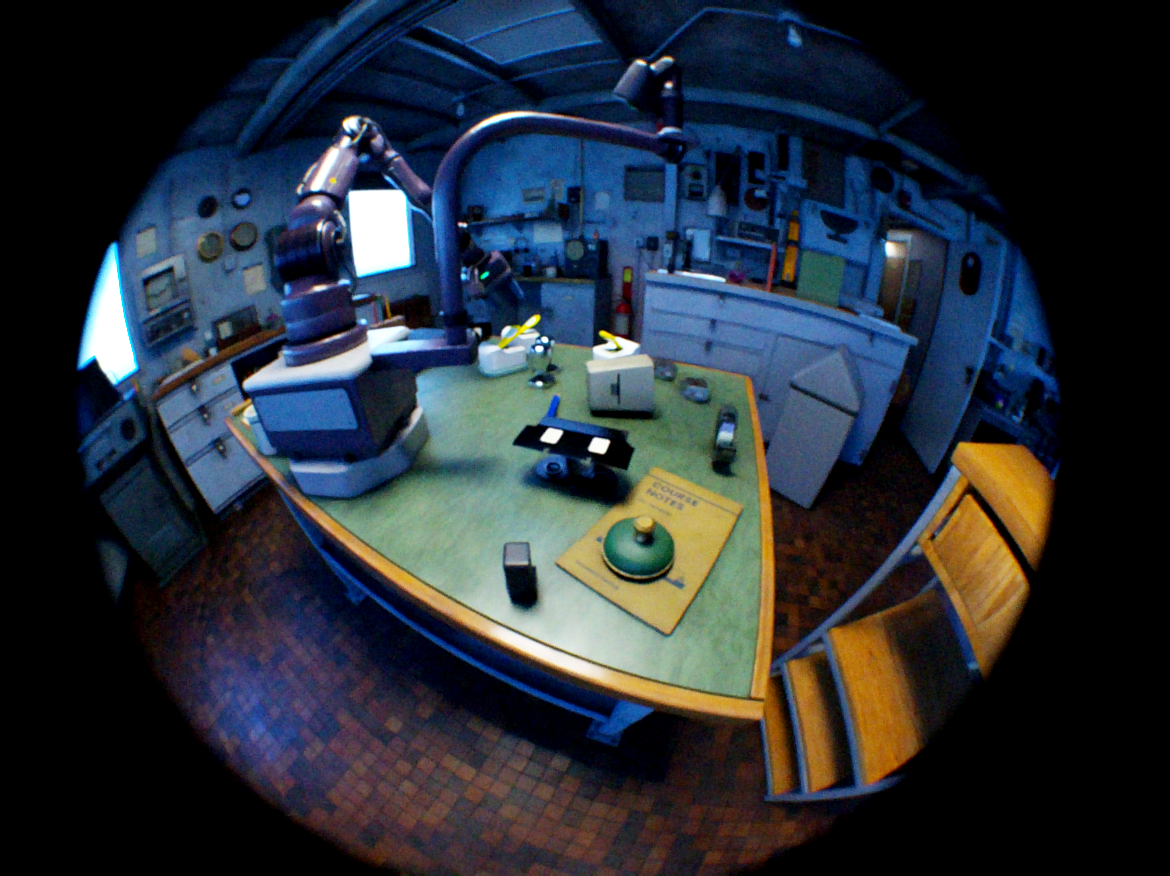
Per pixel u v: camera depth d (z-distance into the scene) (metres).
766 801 0.364
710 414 0.568
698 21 0.524
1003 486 0.162
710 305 1.630
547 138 2.228
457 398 0.618
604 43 0.824
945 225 1.070
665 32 0.666
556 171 2.392
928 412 1.663
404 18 0.392
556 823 0.409
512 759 0.593
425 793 0.445
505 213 2.787
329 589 1.027
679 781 0.505
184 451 0.918
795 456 1.412
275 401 0.308
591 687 0.216
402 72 0.889
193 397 0.946
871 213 1.467
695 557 0.302
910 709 0.232
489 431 0.517
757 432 0.517
